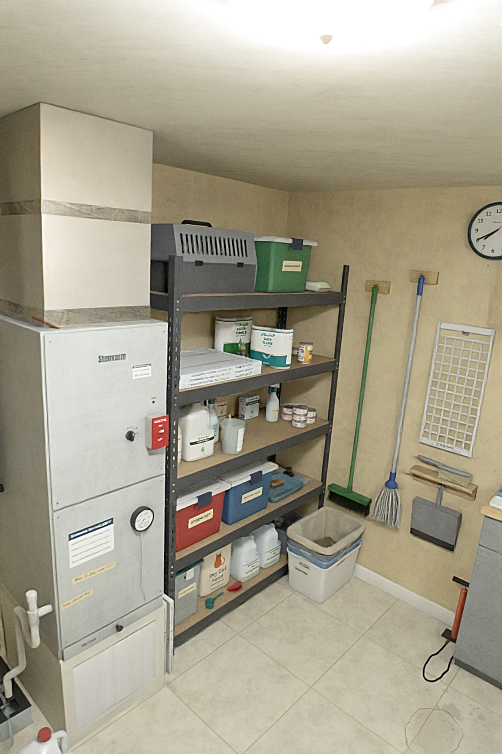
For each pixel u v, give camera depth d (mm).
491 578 2039
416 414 2528
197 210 2397
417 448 2550
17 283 1535
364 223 2574
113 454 1644
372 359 2658
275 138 1576
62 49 930
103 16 785
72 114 1359
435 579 2578
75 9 763
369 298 2618
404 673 2222
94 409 1552
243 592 2579
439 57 861
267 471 2526
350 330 2726
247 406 2809
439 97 1071
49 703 1816
